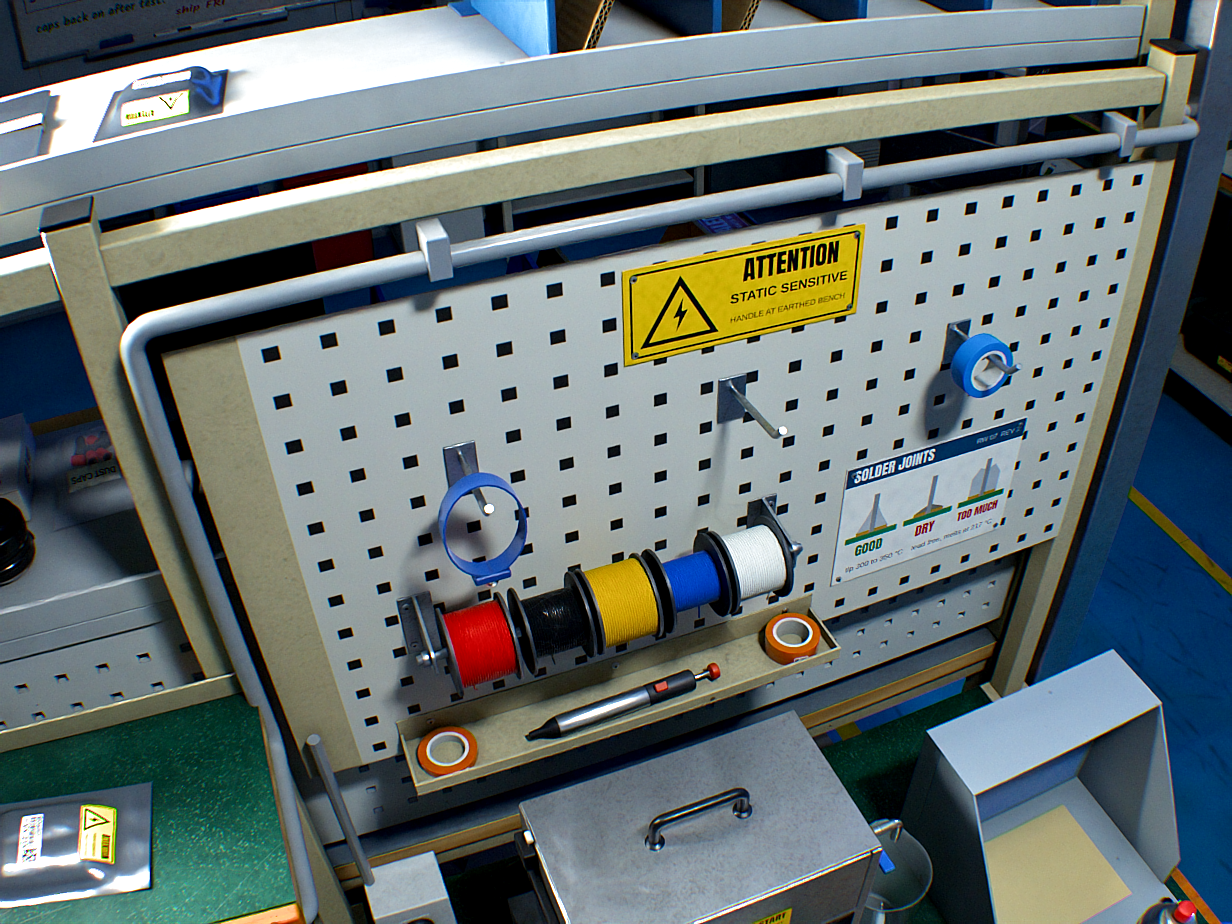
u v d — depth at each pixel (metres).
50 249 0.582
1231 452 2.969
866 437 0.938
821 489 0.955
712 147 0.722
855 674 1.302
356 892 1.773
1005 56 0.821
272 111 0.639
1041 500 1.104
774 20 0.860
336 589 0.811
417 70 0.771
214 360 0.666
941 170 0.771
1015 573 1.269
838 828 0.853
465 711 0.945
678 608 0.861
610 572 0.845
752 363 0.839
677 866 0.830
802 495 0.950
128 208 0.636
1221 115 0.901
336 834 1.071
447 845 1.142
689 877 0.822
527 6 0.754
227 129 0.633
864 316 0.855
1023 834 1.169
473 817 1.149
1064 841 1.155
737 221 1.116
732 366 0.833
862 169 0.741
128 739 0.789
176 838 0.717
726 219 1.120
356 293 3.824
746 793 0.852
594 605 0.821
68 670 0.823
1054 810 1.192
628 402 0.815
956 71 0.813
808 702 1.270
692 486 0.891
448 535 0.823
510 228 3.845
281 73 0.787
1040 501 1.105
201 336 0.939
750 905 0.806
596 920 0.792
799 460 0.922
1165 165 0.893
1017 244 0.875
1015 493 1.077
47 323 3.754
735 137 0.724
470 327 0.725
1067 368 0.995
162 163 0.629
